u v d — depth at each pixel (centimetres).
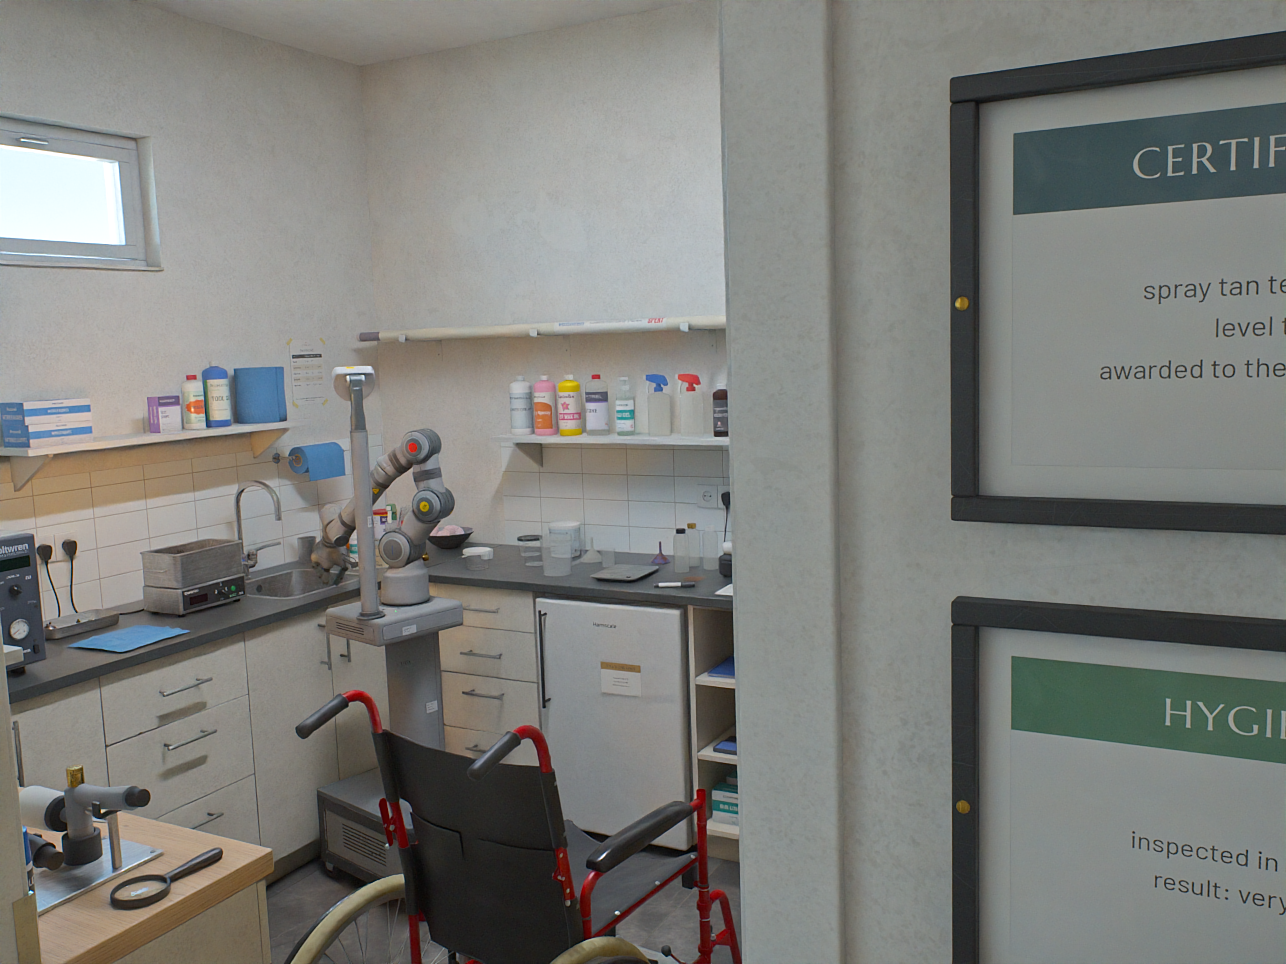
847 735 70.9
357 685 393.6
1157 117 58.1
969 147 61.6
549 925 218.8
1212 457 58.8
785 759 71.6
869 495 68.4
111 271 371.7
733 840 372.4
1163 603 61.4
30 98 345.8
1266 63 54.9
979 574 65.9
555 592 383.5
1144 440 60.2
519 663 396.8
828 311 66.8
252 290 424.2
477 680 406.5
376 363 485.3
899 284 66.0
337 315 463.9
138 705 315.8
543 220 439.2
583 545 447.5
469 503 472.6
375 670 401.6
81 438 344.7
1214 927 61.5
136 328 380.6
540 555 437.6
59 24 353.5
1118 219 59.5
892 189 65.5
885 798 70.3
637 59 412.3
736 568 73.1
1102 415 61.0
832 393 67.5
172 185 391.8
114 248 379.3
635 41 411.8
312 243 450.6
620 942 218.4
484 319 457.8
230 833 345.7
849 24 65.6
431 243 465.6
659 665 368.4
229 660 343.7
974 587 66.1
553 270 439.8
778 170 67.2
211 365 393.6
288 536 442.1
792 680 70.7
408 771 229.6
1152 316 59.3
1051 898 65.5
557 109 430.3
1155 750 61.8
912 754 69.1
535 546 457.5
